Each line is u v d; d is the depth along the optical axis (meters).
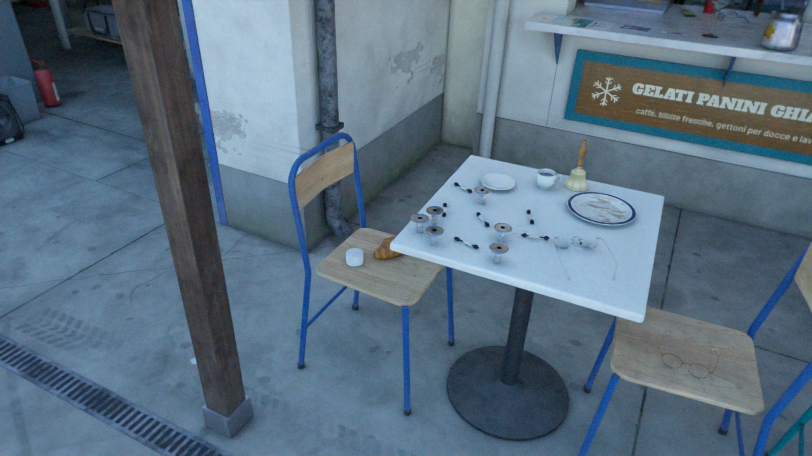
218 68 2.478
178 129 1.322
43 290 2.471
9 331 2.251
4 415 1.913
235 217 2.897
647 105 3.083
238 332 2.283
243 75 2.431
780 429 1.966
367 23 2.705
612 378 1.546
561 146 3.432
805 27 2.985
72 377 2.059
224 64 2.451
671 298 2.562
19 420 1.898
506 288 2.584
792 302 2.567
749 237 3.029
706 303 2.540
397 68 3.105
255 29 2.288
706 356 1.607
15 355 2.140
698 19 3.096
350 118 2.799
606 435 1.917
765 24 3.027
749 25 2.996
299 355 2.090
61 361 2.124
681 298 2.564
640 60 2.996
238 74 2.441
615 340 1.650
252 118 2.524
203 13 2.373
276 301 2.454
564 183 1.850
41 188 3.235
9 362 2.112
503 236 1.536
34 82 4.323
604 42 3.063
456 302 2.487
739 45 2.620
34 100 4.021
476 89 3.685
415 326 2.346
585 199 1.762
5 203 3.082
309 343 2.242
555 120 3.386
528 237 1.577
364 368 2.138
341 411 1.965
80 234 2.849
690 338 1.668
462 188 1.802
